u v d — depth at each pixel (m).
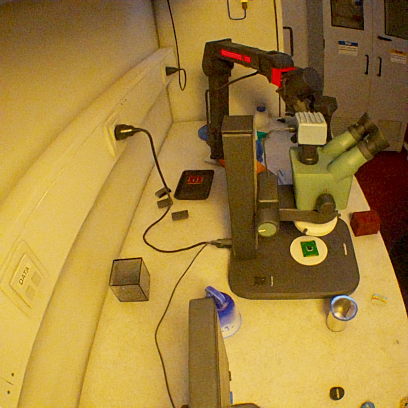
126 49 0.813
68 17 0.465
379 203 1.876
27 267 0.313
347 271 0.624
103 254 0.697
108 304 0.659
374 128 0.435
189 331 0.255
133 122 0.731
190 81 1.278
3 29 0.283
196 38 1.130
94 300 0.626
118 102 0.636
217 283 0.686
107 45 0.680
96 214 0.673
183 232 0.828
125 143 0.688
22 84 0.374
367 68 1.812
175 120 1.423
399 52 1.686
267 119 1.241
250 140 0.479
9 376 0.230
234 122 0.492
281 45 1.124
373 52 1.742
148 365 0.533
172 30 1.105
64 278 0.515
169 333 0.593
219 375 0.226
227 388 0.307
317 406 0.423
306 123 0.451
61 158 0.421
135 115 0.744
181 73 1.251
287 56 0.624
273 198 0.548
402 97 1.952
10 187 0.372
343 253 0.666
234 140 0.482
